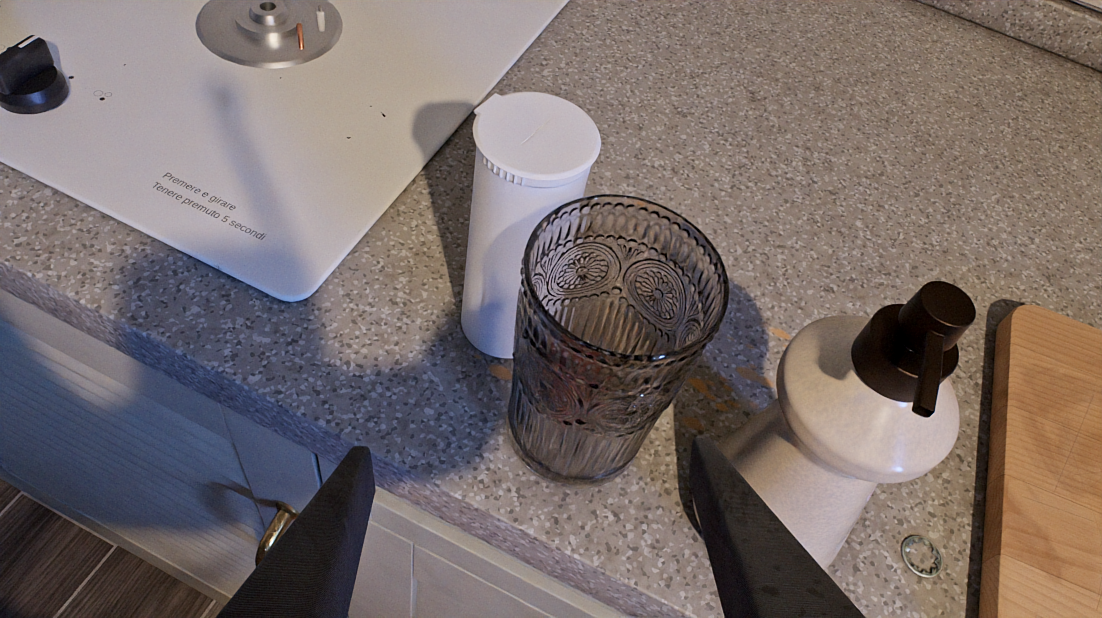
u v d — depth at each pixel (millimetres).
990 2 688
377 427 393
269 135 491
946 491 420
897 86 632
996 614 366
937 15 705
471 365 422
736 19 653
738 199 527
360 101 521
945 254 526
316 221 457
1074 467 420
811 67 629
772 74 616
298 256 440
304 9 564
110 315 407
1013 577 377
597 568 369
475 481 384
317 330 420
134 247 434
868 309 488
